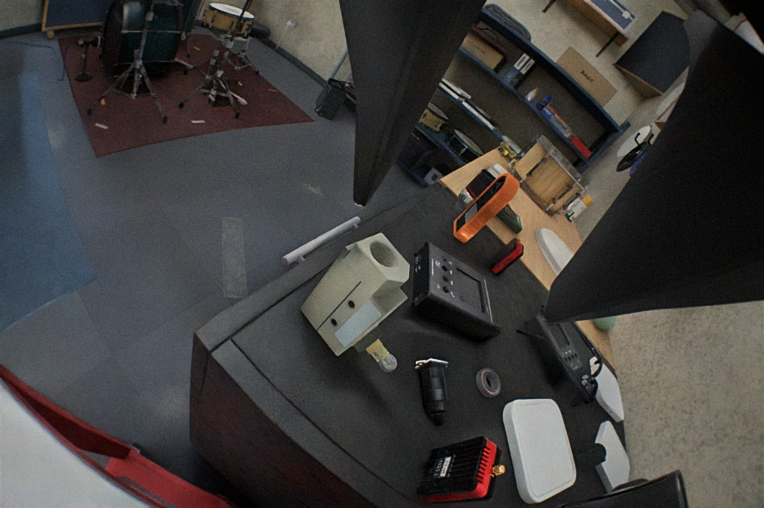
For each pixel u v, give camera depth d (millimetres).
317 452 157
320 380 191
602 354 540
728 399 246
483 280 348
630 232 53
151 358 777
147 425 645
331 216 1778
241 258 1240
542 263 627
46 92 916
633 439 377
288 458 180
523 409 267
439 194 512
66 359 573
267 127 1999
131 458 440
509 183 373
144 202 1080
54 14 965
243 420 189
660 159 51
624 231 55
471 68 2437
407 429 201
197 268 1081
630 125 1654
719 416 243
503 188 374
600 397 393
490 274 433
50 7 877
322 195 1858
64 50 1131
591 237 66
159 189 1167
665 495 125
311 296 204
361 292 176
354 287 179
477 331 302
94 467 93
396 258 180
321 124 2504
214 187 1383
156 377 752
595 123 2125
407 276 174
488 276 425
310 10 2818
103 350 679
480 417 246
